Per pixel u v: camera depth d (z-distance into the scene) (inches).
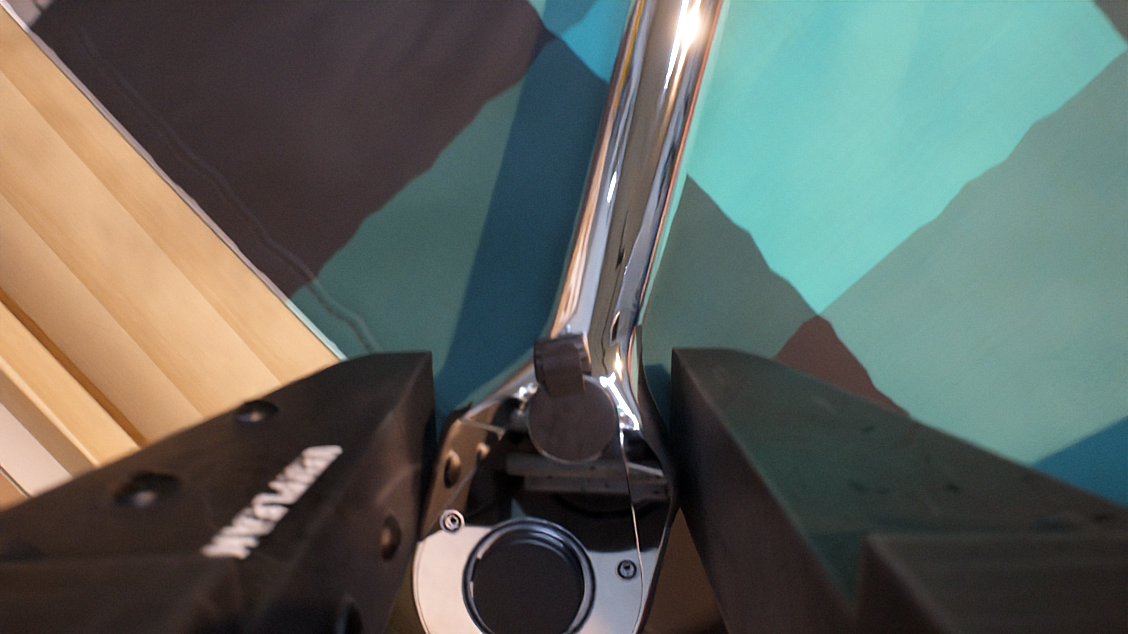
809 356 5.02
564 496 3.82
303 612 2.13
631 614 3.83
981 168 4.81
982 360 4.96
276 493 2.50
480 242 5.05
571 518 3.82
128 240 5.21
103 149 5.14
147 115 5.07
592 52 4.86
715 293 5.00
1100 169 4.77
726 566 3.16
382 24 4.91
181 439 3.03
